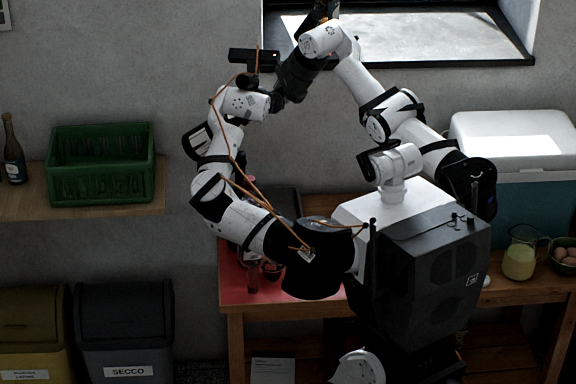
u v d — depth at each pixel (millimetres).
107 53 2582
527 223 2656
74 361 3136
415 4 2970
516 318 3263
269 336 3319
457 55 2693
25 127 2705
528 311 3360
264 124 2771
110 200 2583
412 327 1887
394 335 1937
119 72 2622
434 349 2033
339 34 2231
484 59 2678
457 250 1823
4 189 2659
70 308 2994
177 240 3014
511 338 3194
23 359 2898
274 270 2559
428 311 1880
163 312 3145
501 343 3175
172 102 2699
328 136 2817
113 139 2710
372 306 1946
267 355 3133
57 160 2680
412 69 2700
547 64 2719
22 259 3014
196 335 3288
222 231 1958
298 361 3114
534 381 3030
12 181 2663
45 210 2580
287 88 2357
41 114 2683
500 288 2577
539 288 2586
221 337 3304
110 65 2606
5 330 2849
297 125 2783
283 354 3137
